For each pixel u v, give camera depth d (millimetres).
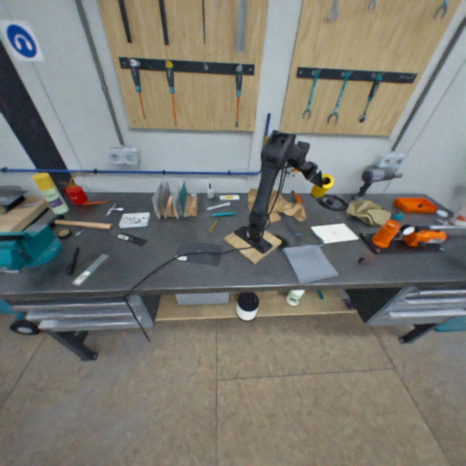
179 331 1456
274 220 1064
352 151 1196
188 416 1114
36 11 760
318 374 1291
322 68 910
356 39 855
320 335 1478
